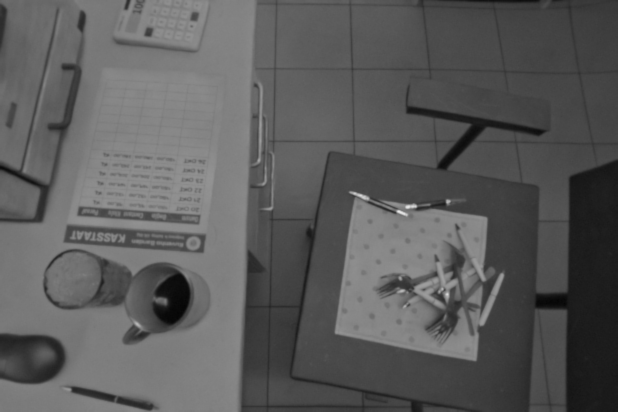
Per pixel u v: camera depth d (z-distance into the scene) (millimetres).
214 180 572
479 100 637
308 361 715
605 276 570
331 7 1522
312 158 1372
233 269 540
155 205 561
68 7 585
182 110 597
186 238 550
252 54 625
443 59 1468
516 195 792
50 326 522
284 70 1455
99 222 555
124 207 560
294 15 1513
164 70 614
